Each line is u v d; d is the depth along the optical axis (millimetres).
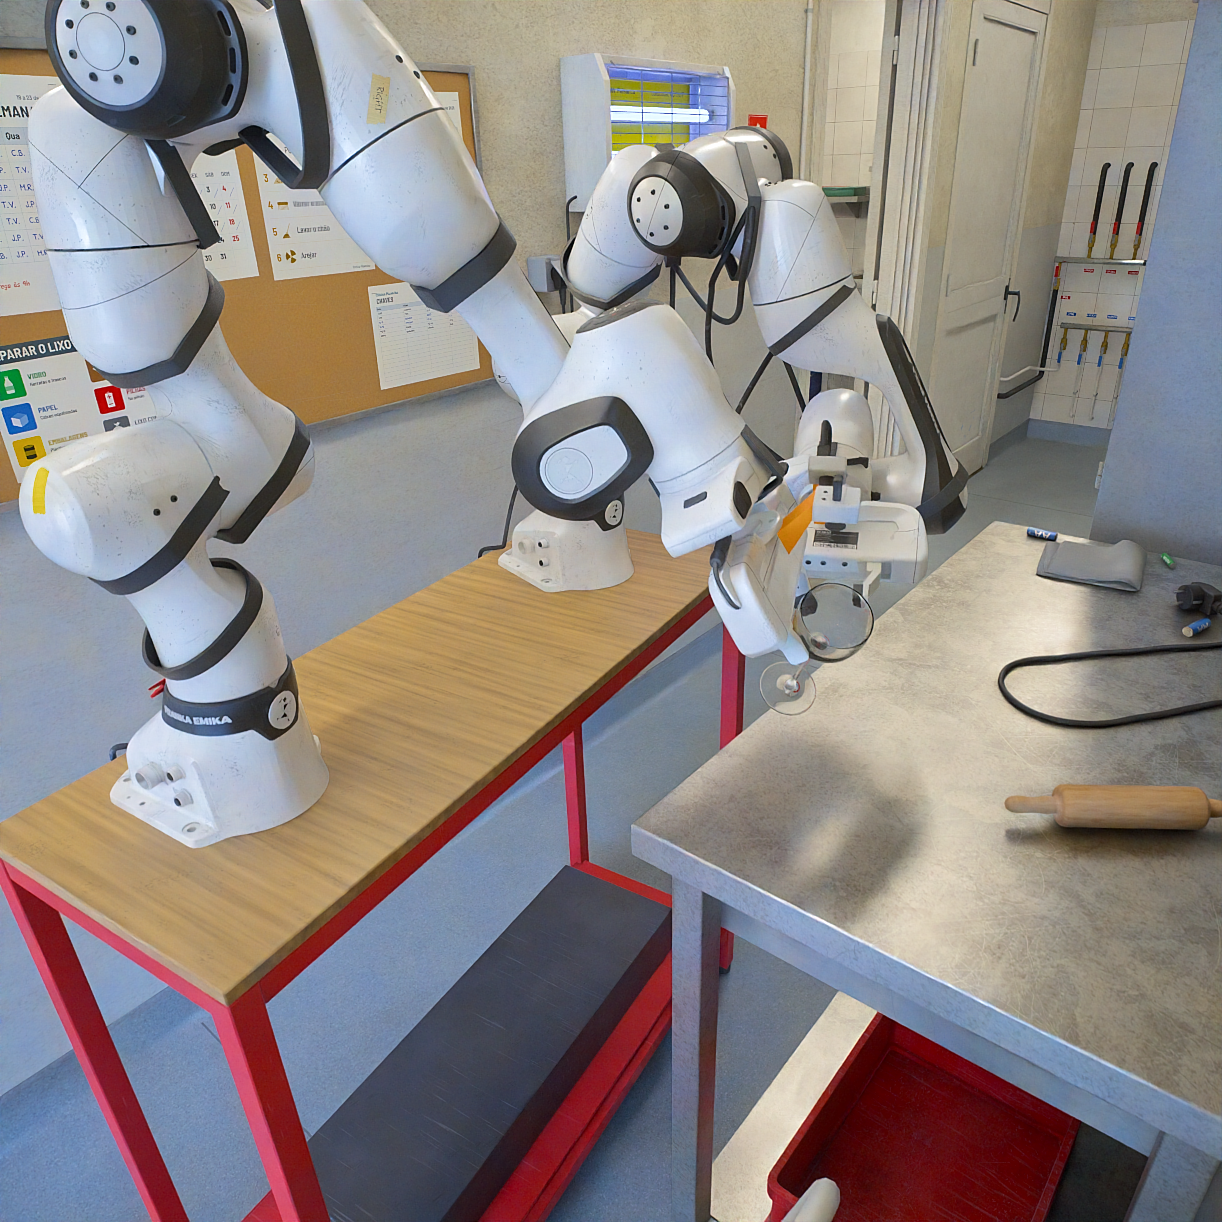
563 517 727
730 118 2185
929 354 3855
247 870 823
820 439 893
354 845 850
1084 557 1462
